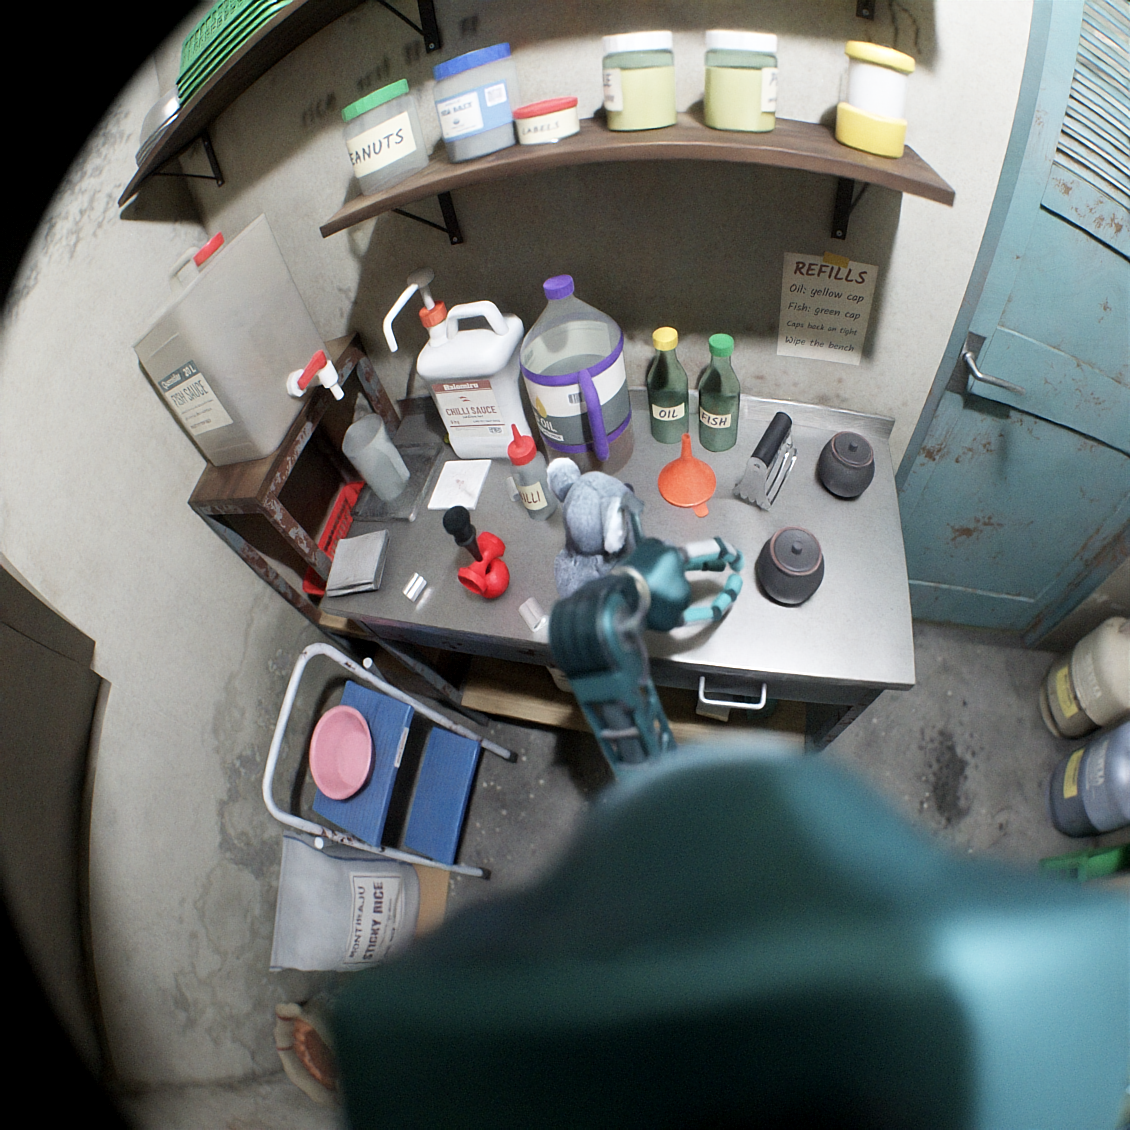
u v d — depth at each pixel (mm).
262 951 748
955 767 1388
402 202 379
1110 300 513
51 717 195
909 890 83
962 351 731
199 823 636
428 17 250
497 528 811
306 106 309
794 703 1287
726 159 351
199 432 536
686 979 69
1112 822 950
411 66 321
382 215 545
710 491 815
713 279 671
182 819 581
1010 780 1350
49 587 235
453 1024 62
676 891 90
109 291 226
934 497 1105
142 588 507
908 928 71
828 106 394
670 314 738
